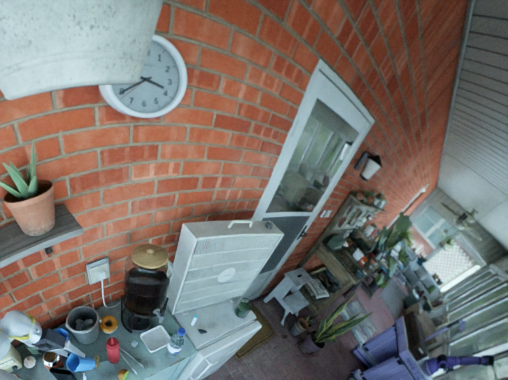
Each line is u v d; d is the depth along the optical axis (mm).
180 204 733
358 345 1905
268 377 1923
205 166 583
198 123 402
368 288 2493
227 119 388
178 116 371
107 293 1067
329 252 1445
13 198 419
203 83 257
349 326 1351
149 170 548
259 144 498
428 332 1589
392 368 1277
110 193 585
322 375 1935
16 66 55
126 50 58
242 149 524
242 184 707
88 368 834
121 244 818
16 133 292
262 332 2083
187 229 687
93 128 359
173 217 788
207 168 594
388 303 2489
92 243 752
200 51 162
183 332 842
